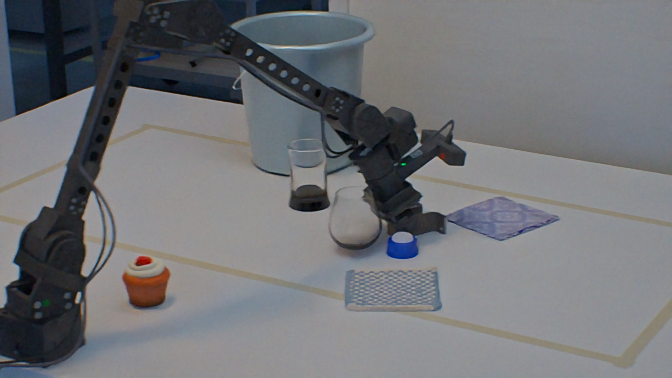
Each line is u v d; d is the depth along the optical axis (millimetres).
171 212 2710
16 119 3259
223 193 2798
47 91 5959
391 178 2516
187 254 2523
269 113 2829
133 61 2145
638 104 3033
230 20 7010
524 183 2817
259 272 2446
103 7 6031
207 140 3096
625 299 2319
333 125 2467
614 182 2812
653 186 2788
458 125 3254
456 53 3201
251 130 2891
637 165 3076
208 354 2168
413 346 2180
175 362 2147
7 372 2163
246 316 2288
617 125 3070
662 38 2964
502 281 2392
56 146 3079
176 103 3348
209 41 2221
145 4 2111
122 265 2484
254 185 2835
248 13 5208
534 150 3182
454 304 2314
